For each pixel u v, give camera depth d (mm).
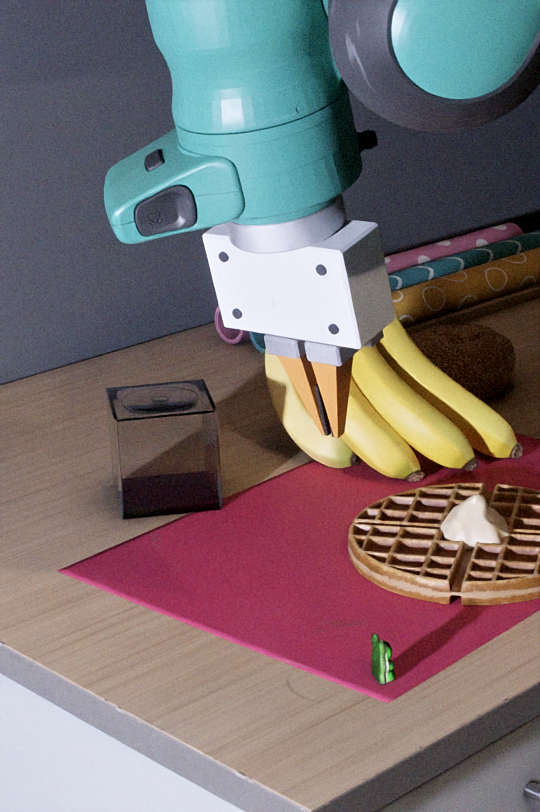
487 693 995
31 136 1562
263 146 804
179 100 820
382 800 924
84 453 1398
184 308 1743
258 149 805
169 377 1579
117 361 1632
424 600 1114
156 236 831
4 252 1571
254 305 892
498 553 1152
